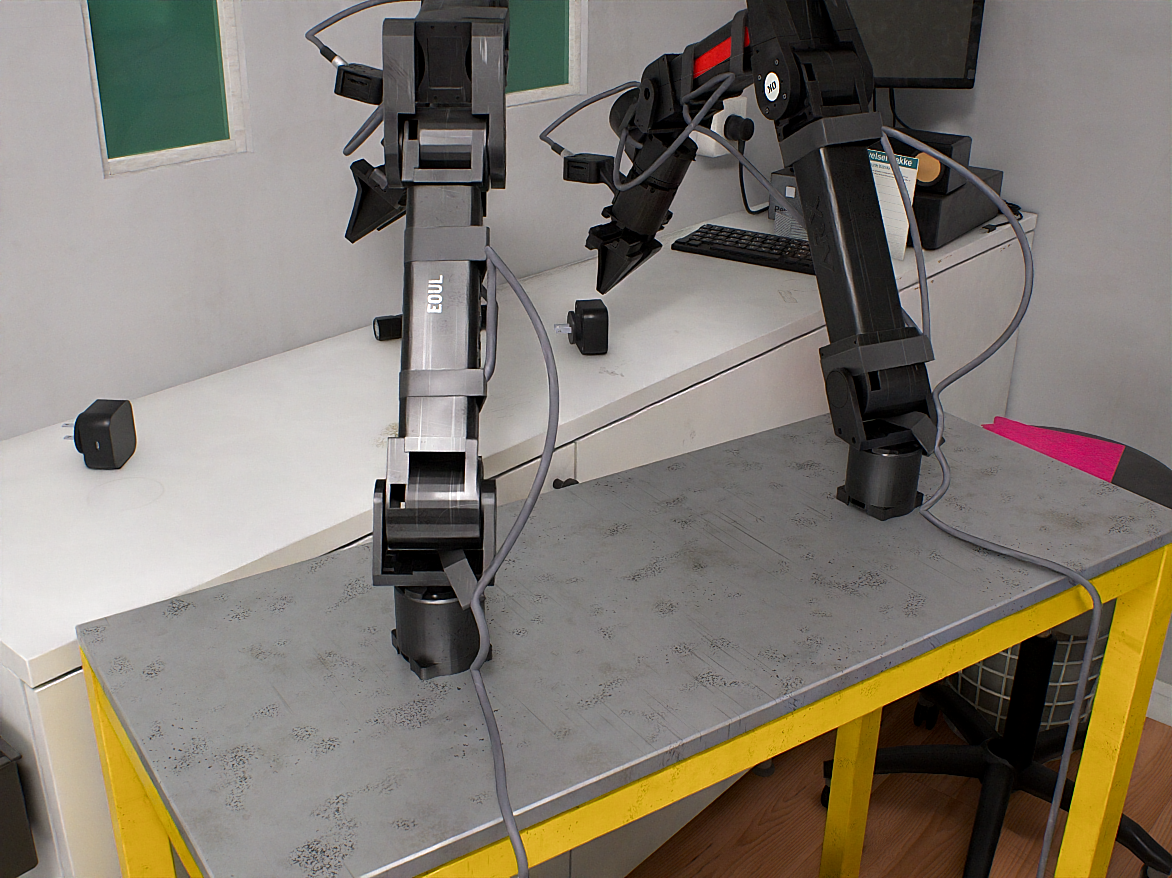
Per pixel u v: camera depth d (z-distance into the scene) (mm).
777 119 1068
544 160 1728
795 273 1790
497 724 798
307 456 1210
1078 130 2065
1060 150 2095
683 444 1478
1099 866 1213
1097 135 2047
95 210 1247
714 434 1525
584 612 921
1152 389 2114
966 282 1982
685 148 1352
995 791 1857
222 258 1377
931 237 1894
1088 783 1181
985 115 2162
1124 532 1043
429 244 869
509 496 1257
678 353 1483
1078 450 1783
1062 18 2027
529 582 959
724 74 1139
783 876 1898
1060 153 2096
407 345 852
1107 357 2149
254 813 719
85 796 963
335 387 1374
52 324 1246
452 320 856
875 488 1054
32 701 913
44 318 1238
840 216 1044
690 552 1005
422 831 707
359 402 1335
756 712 816
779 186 2022
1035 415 2270
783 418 1646
